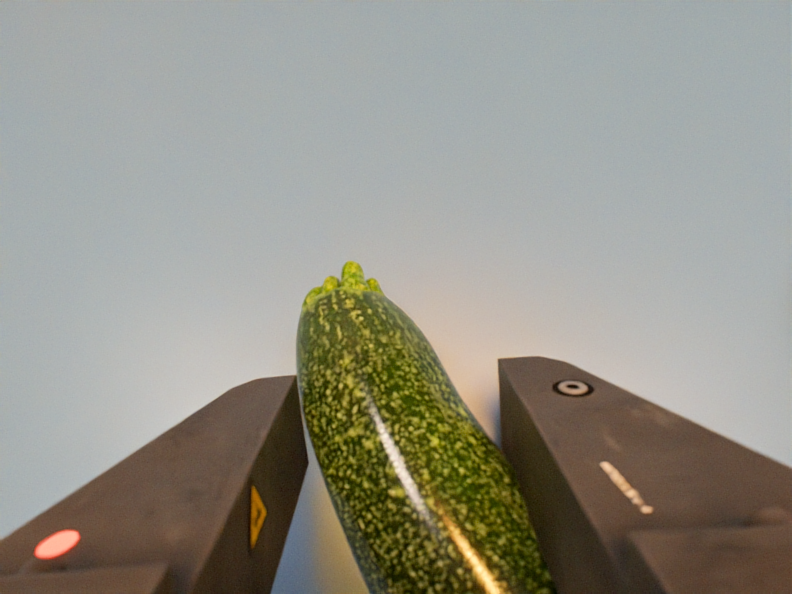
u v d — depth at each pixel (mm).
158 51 224
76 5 242
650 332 156
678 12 205
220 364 165
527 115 192
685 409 147
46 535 74
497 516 101
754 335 153
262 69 214
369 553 106
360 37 216
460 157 188
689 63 194
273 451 101
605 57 199
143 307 176
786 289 157
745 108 184
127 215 192
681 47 198
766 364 149
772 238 164
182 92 213
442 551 98
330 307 133
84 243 189
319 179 190
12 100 221
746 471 73
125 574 55
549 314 161
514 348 158
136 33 230
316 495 147
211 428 103
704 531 53
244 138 201
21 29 239
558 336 158
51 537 73
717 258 163
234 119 205
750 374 149
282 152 196
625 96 191
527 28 209
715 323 155
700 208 170
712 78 191
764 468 74
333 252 177
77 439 160
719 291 159
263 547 89
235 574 75
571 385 105
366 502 108
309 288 173
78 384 167
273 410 108
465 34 211
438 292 168
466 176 184
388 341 125
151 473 88
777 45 194
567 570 79
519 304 164
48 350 173
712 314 156
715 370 150
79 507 80
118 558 68
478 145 189
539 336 159
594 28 206
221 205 189
